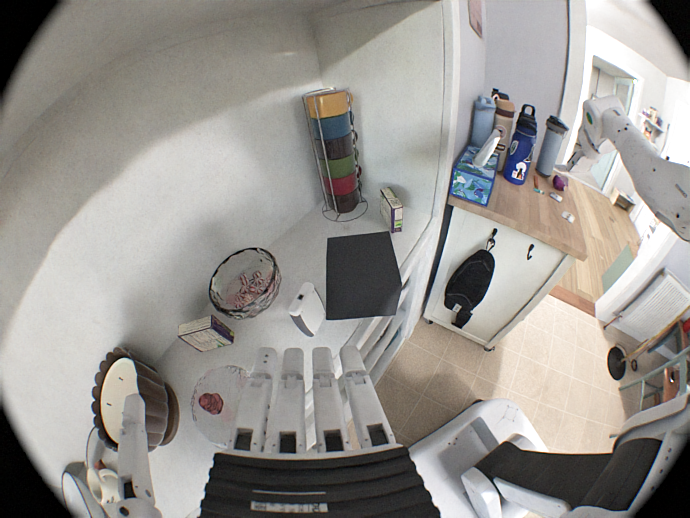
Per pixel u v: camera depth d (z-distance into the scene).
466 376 0.954
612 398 0.489
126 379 0.195
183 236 0.327
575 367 0.768
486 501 0.219
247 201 0.424
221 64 0.245
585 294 1.061
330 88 0.404
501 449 0.331
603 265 1.166
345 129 0.411
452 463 0.536
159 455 0.176
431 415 0.852
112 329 0.222
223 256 0.419
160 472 0.150
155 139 0.220
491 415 0.534
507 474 0.226
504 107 0.512
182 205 0.306
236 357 0.334
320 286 0.426
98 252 0.187
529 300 0.640
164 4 0.066
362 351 0.599
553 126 0.497
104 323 0.206
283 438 0.070
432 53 0.270
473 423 0.610
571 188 2.011
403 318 0.891
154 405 0.187
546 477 0.134
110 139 0.154
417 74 0.316
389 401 0.937
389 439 0.072
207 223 0.363
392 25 0.263
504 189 0.601
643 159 0.108
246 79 0.298
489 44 0.569
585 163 0.350
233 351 0.342
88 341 0.171
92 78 0.078
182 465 0.177
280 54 0.320
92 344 0.179
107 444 0.091
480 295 0.710
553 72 0.464
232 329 0.374
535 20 0.341
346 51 0.349
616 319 0.765
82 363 0.151
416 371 1.026
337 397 0.099
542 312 1.085
